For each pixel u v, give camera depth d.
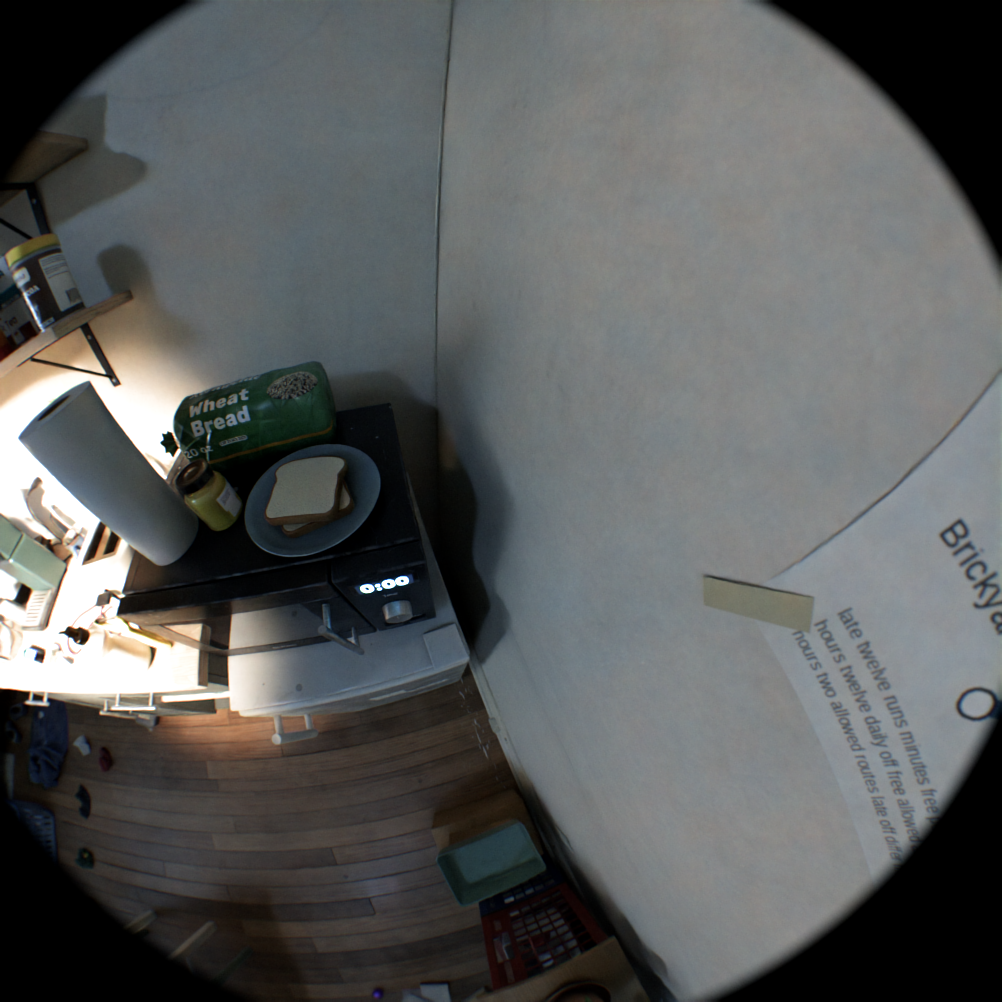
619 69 0.055
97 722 0.477
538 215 0.178
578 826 0.364
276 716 0.392
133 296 0.240
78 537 0.314
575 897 0.297
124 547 0.256
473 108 0.181
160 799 0.408
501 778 0.811
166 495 0.234
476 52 0.121
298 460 0.345
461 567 0.903
